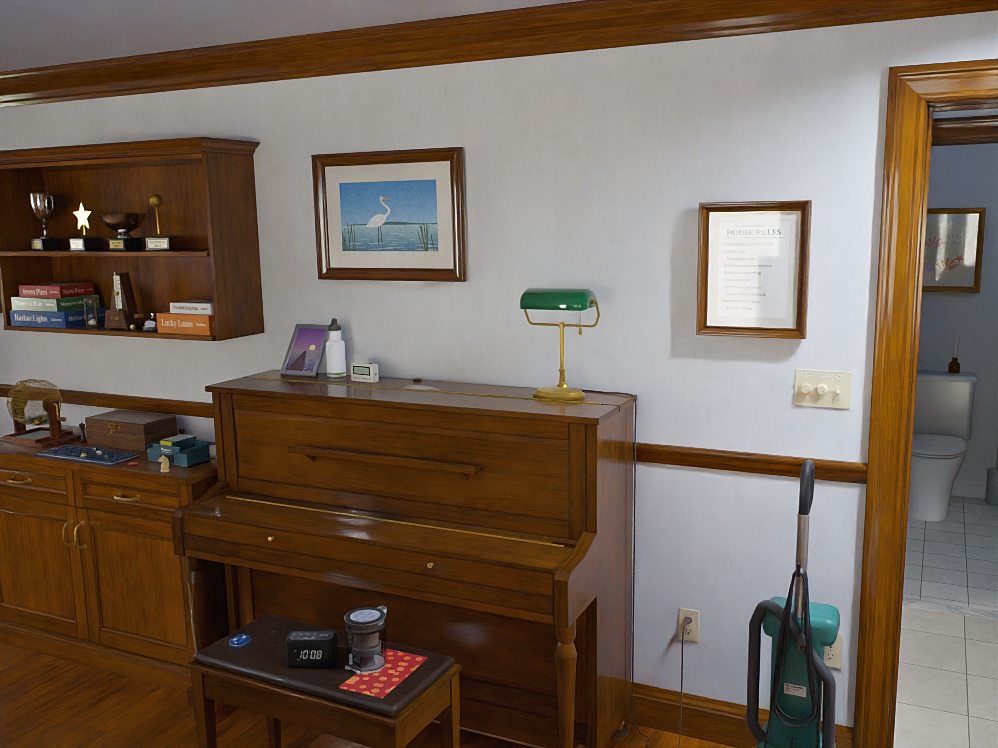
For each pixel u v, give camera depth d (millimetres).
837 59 2641
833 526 2865
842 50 2631
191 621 3316
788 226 2751
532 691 3008
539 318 3175
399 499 3081
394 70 3256
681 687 3083
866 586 2829
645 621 3194
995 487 5548
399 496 3084
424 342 3390
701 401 2979
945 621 4021
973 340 5588
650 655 3207
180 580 3477
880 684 2871
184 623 3502
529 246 3147
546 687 2978
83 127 3941
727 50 2765
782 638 2559
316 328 3567
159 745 3181
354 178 3374
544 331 3175
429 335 3375
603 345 3091
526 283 3174
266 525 3037
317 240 3465
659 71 2862
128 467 3503
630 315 3033
